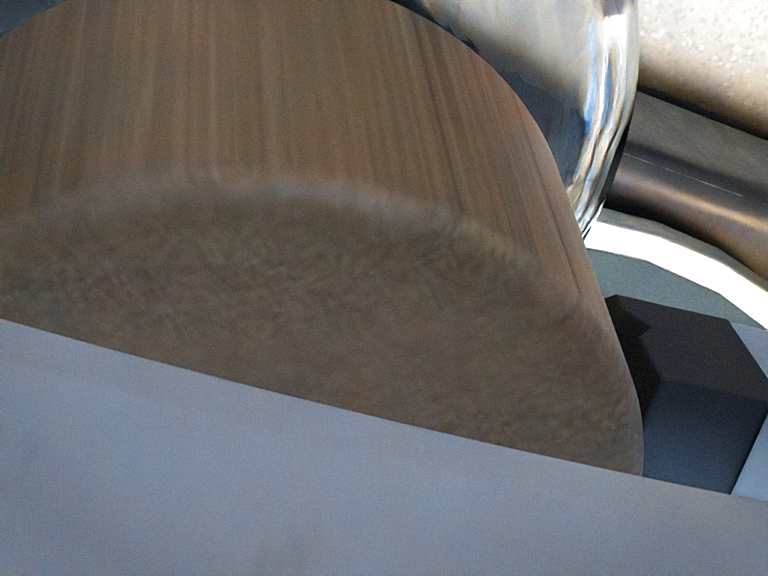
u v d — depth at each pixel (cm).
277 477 5.2
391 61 9.1
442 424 8.4
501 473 5.8
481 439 8.4
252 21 9.1
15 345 5.5
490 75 10.0
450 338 8.0
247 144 7.8
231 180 7.6
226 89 8.3
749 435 9.8
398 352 8.1
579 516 5.5
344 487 5.2
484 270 7.9
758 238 30.7
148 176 7.6
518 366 8.2
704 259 29.4
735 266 29.8
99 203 7.5
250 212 7.5
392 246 7.7
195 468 5.1
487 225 8.0
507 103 9.9
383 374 8.1
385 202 7.7
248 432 5.4
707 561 5.5
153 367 5.8
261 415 5.6
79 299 7.7
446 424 8.4
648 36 32.7
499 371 8.2
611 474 6.2
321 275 7.8
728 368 10.1
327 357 8.0
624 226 28.8
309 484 5.2
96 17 9.3
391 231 7.7
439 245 7.8
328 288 7.8
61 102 8.5
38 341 5.7
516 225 8.2
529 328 8.1
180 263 7.6
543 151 10.0
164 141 7.9
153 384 5.6
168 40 8.8
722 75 33.4
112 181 7.6
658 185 29.8
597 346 8.3
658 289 29.5
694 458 9.8
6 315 7.7
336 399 8.2
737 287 29.8
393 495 5.3
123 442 5.1
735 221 30.4
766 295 30.0
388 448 5.7
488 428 8.4
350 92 8.6
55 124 8.3
